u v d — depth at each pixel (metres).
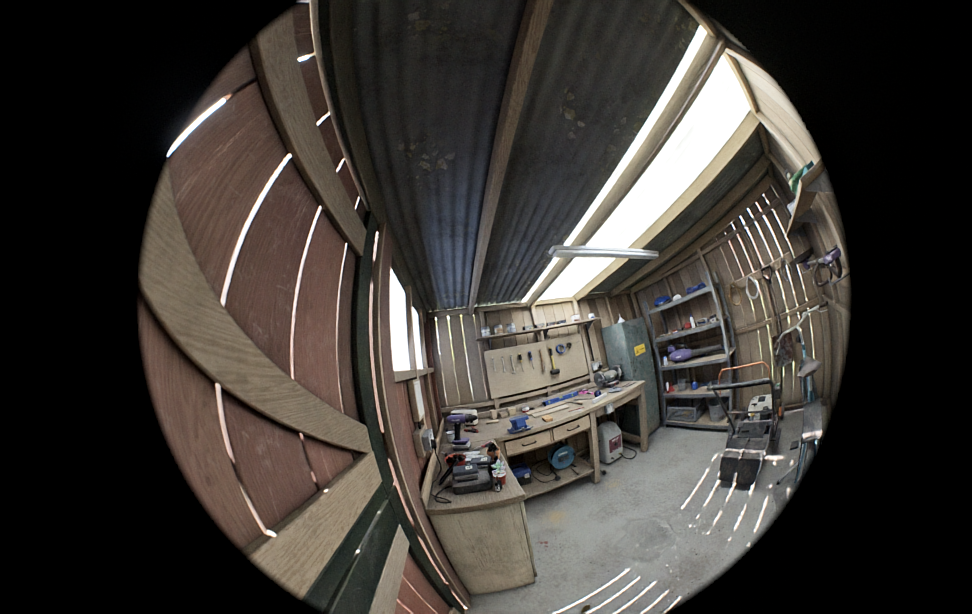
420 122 0.494
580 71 0.338
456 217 1.011
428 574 0.209
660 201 0.991
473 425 1.637
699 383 1.474
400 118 0.455
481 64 0.321
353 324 0.491
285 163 0.171
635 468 1.203
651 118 0.461
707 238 1.352
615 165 0.751
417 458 0.779
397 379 0.726
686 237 1.353
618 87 0.360
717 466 0.521
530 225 1.176
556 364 2.170
